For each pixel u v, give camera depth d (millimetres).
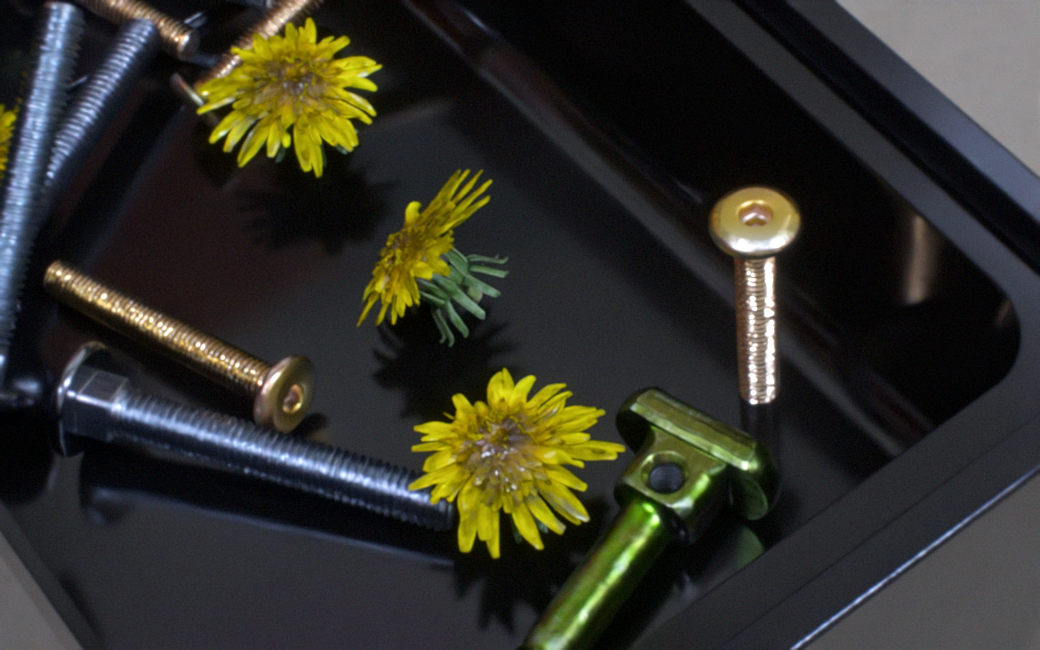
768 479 373
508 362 412
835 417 397
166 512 399
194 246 438
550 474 376
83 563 394
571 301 420
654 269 423
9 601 411
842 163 375
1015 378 344
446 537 390
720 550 382
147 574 391
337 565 388
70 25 409
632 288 420
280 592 386
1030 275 355
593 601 364
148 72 469
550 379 409
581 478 395
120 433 398
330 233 436
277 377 395
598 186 437
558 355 412
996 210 361
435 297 406
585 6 426
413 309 422
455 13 468
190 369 418
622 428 389
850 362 401
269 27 448
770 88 382
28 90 407
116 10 467
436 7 471
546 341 414
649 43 412
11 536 328
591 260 426
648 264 424
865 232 381
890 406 395
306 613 383
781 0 384
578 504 373
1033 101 513
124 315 417
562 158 443
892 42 522
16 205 405
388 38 469
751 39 386
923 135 368
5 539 328
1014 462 328
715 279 419
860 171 371
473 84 458
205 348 408
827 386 402
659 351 410
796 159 388
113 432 397
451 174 443
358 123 454
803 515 385
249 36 448
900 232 371
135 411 395
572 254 427
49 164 410
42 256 440
